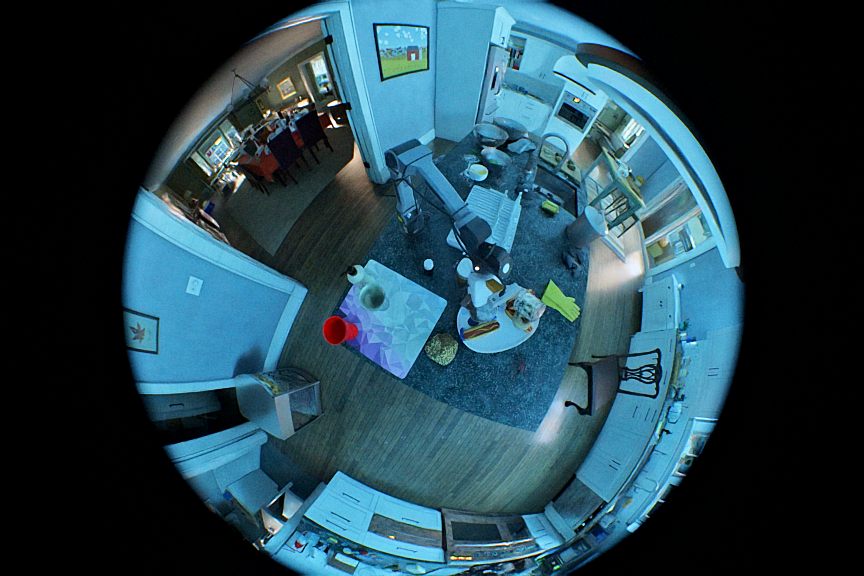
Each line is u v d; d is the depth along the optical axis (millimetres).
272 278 1095
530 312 519
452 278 695
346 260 1690
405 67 774
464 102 1471
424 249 724
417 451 1249
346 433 1267
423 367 615
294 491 857
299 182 2033
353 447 1227
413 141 320
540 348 630
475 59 753
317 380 1393
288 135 1271
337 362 1449
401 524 622
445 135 2170
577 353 1475
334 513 471
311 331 1510
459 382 602
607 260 1766
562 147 2387
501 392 590
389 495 1054
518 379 602
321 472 1075
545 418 1312
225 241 1702
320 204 1888
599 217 568
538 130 2329
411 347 629
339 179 1999
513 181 844
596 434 1171
